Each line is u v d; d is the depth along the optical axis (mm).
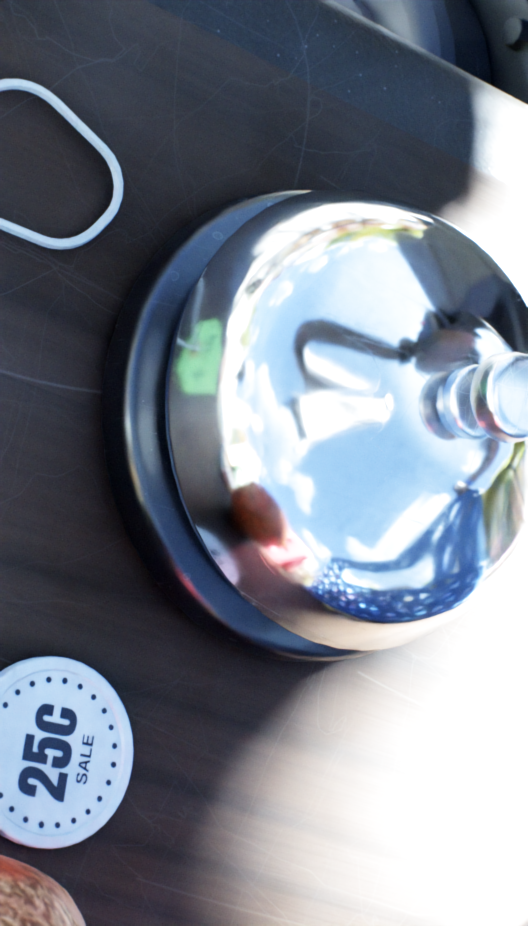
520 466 402
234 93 431
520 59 598
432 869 446
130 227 416
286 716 428
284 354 385
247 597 399
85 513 406
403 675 445
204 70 428
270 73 436
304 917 428
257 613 410
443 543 396
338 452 385
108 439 404
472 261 407
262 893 423
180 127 424
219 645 421
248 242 399
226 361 387
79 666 399
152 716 412
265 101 435
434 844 447
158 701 413
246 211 416
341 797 435
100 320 411
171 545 402
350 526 388
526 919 459
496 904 455
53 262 406
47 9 409
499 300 406
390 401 386
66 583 403
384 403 385
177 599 410
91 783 400
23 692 393
